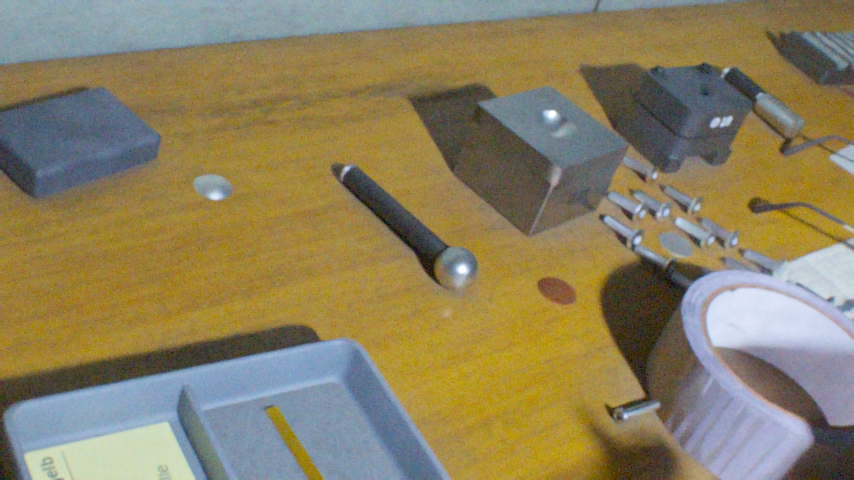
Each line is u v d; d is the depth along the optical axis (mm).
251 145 526
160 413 368
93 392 343
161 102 533
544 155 509
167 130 515
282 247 470
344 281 464
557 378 454
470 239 516
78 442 351
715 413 424
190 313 421
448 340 453
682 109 604
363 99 593
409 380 427
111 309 410
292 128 549
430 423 411
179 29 583
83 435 353
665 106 614
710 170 647
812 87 807
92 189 464
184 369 362
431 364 438
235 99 555
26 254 420
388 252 489
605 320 496
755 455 419
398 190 532
